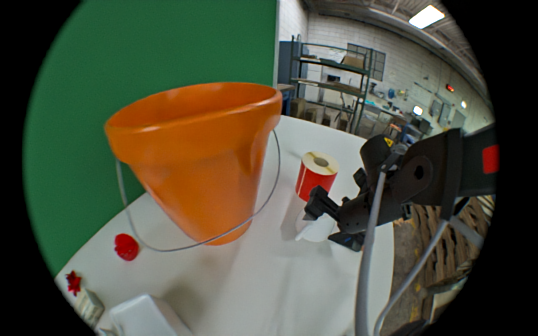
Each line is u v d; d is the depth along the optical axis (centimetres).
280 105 16.6
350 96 437.2
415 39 190.6
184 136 9.6
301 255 26.0
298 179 39.0
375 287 16.3
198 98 30.0
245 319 14.9
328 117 234.2
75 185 15.1
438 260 36.6
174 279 19.3
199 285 19.5
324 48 431.0
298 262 24.7
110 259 16.8
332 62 165.9
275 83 86.9
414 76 282.4
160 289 16.5
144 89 28.0
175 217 18.4
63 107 8.8
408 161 9.8
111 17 9.0
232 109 10.9
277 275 22.5
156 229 27.9
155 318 8.4
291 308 16.6
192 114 31.1
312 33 416.2
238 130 11.8
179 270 21.2
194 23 30.0
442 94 219.4
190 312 14.3
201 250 25.9
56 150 9.0
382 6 194.4
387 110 252.0
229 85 28.9
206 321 13.5
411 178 8.8
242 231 28.1
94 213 20.5
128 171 30.5
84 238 15.8
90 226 18.7
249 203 23.4
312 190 22.3
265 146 19.6
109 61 15.8
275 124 16.3
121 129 8.4
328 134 76.0
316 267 23.4
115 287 11.9
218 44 42.2
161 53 27.3
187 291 17.9
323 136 73.3
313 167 33.8
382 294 14.2
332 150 61.8
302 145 64.0
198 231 21.1
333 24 355.2
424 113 318.1
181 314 13.5
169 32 25.5
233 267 23.7
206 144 10.8
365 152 17.7
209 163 13.1
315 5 334.0
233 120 11.1
